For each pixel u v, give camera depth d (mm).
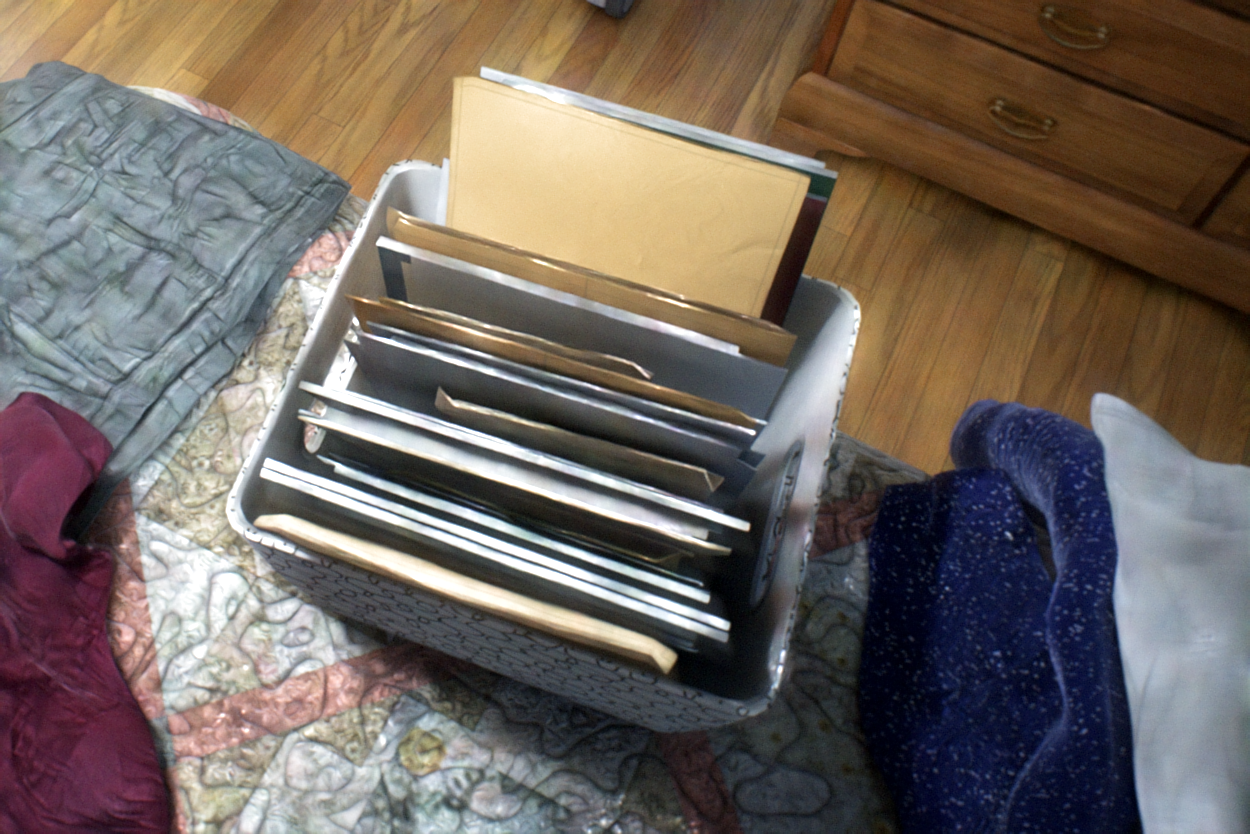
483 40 2320
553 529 770
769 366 777
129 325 1105
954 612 982
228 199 1170
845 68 2010
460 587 695
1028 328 2021
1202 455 1911
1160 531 949
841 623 987
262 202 1174
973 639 972
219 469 1053
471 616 798
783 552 853
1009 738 937
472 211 940
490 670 970
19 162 1192
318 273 1140
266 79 2261
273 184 1183
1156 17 1696
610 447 788
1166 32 1704
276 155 1203
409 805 919
